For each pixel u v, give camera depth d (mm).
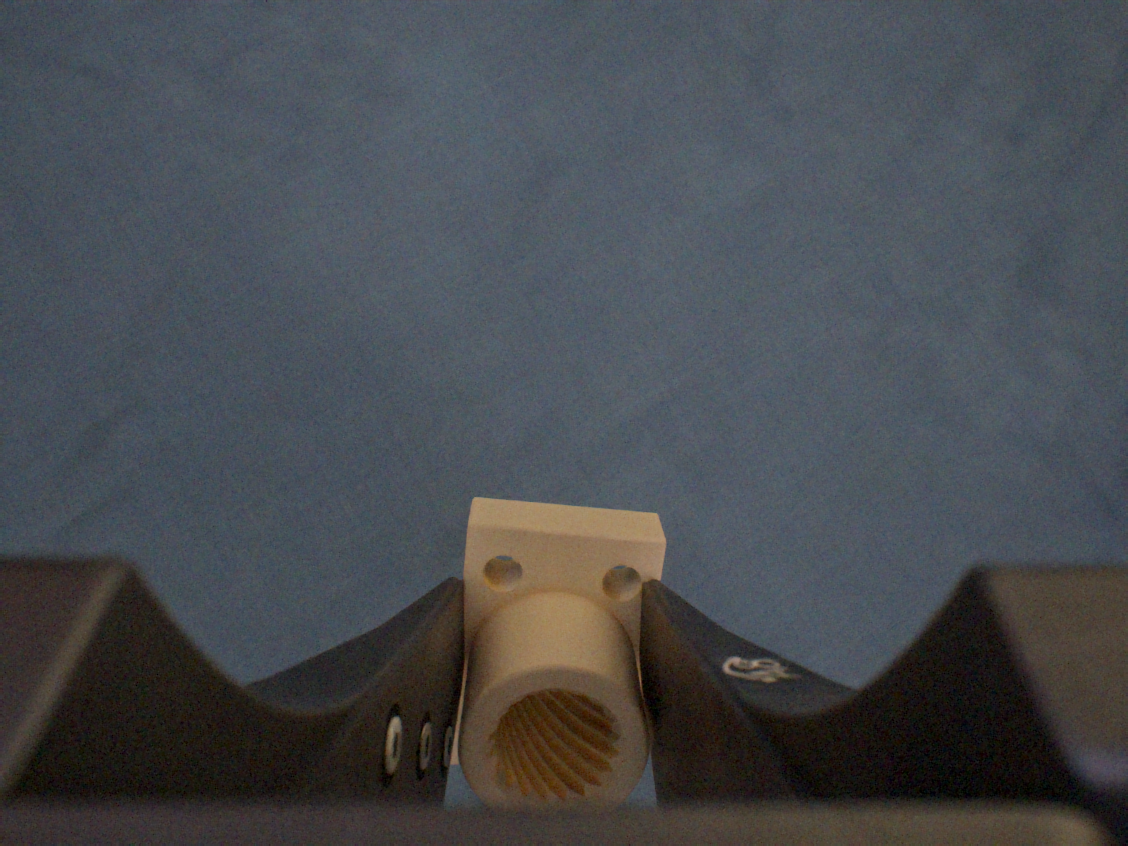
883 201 261
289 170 237
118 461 223
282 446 229
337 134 240
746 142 257
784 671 95
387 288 237
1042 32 275
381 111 242
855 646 245
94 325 225
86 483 221
